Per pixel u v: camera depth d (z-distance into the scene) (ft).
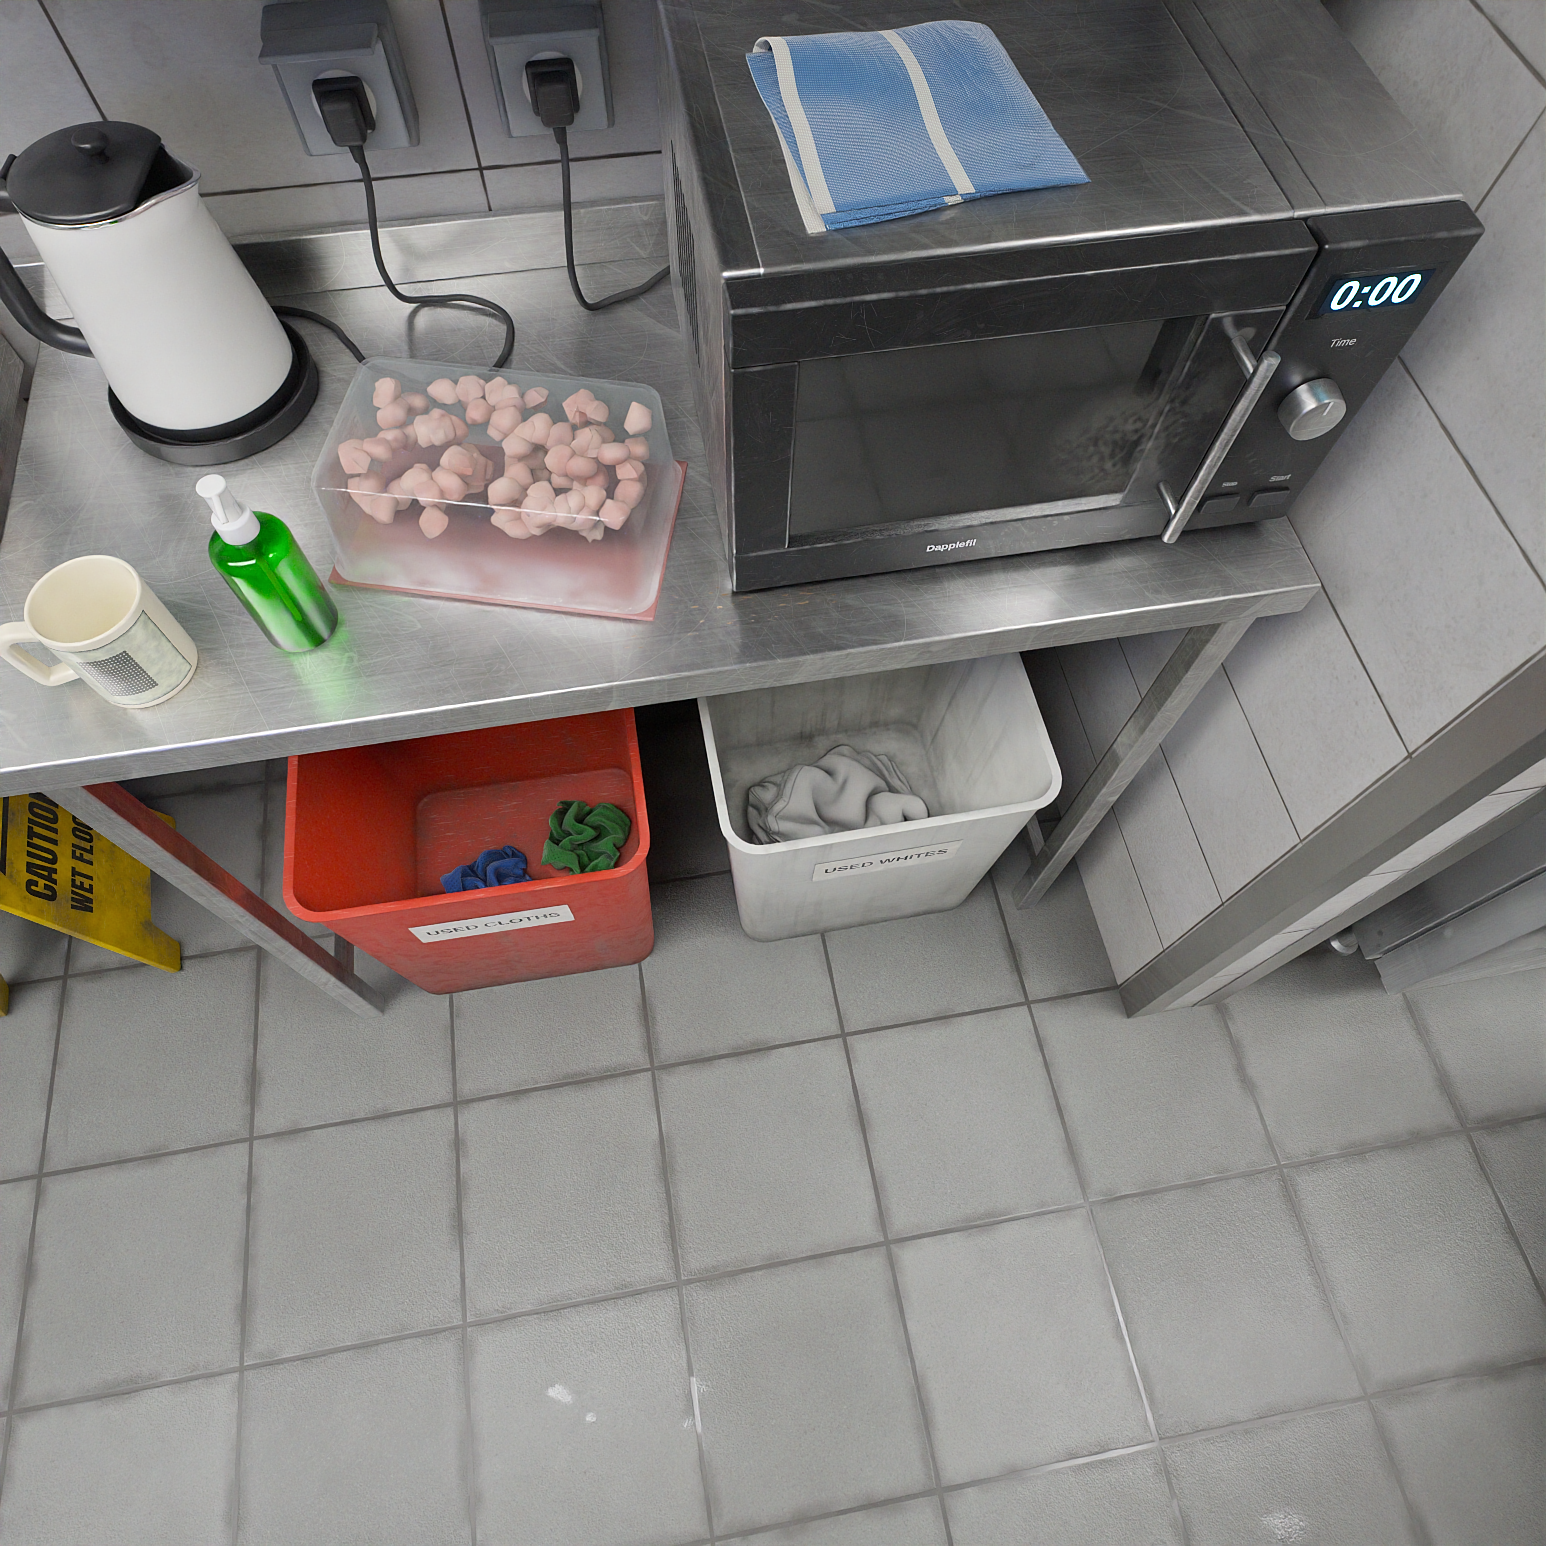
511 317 3.322
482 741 5.410
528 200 3.260
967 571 2.887
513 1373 4.549
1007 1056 5.197
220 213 3.129
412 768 5.517
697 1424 4.472
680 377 3.211
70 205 2.436
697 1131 5.016
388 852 5.157
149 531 2.913
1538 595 2.503
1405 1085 5.158
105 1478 4.357
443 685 2.697
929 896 5.181
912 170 2.132
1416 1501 4.380
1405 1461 4.444
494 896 3.965
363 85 2.699
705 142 2.207
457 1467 4.391
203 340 2.764
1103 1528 4.324
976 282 2.029
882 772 5.749
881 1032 5.243
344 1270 4.724
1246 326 2.246
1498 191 2.446
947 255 2.072
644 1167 4.939
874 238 2.074
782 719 5.740
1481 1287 4.752
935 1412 4.503
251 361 2.900
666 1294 4.696
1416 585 2.891
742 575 2.722
